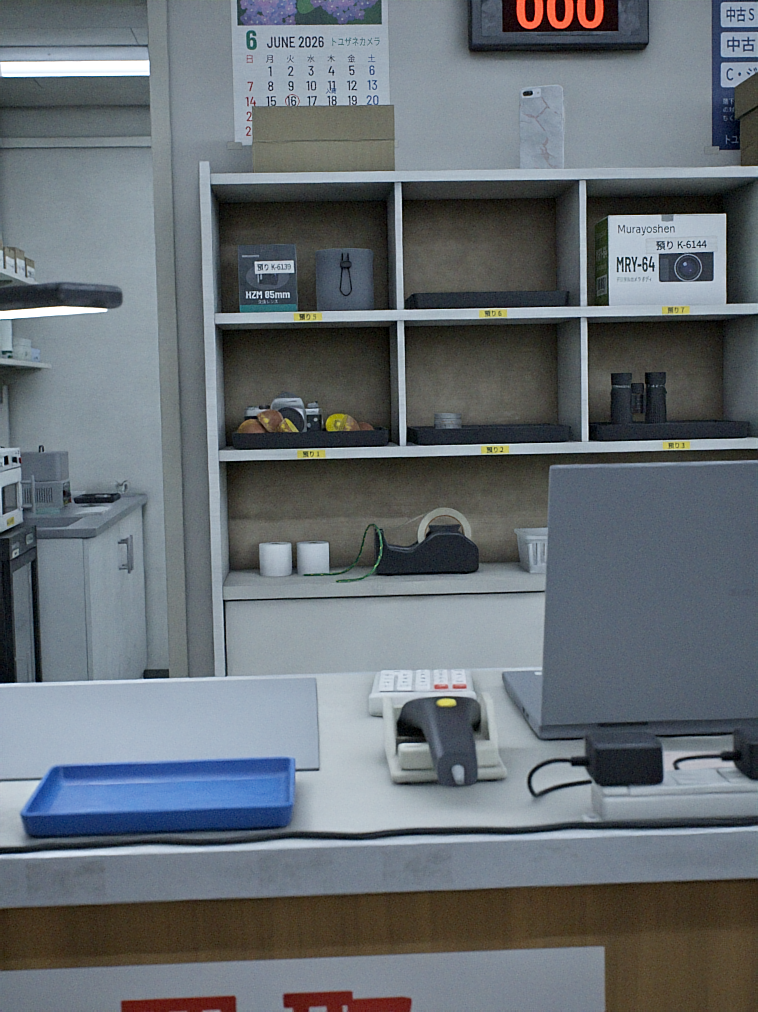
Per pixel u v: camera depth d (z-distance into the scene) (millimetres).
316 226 2691
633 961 1163
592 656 1242
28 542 4335
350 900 1146
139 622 5828
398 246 2472
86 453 6001
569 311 2489
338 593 2507
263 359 2705
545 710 1258
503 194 2647
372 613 2525
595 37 2656
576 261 2523
